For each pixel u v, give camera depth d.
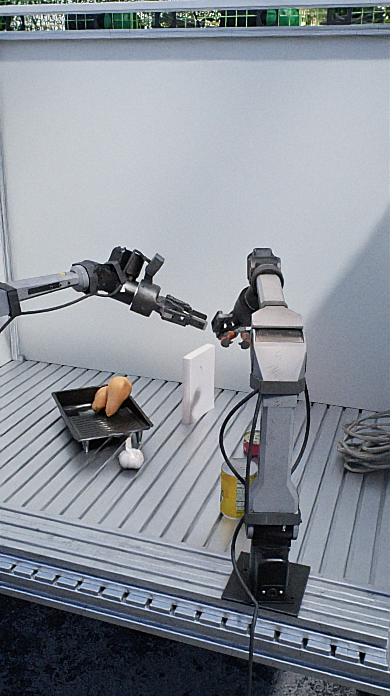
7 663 1.960
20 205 2.028
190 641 1.157
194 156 1.808
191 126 1.784
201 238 1.877
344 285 1.791
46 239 2.038
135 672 1.937
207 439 1.709
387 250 1.726
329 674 1.084
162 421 1.807
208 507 1.423
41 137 1.933
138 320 2.027
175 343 2.012
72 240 2.010
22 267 2.098
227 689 1.886
